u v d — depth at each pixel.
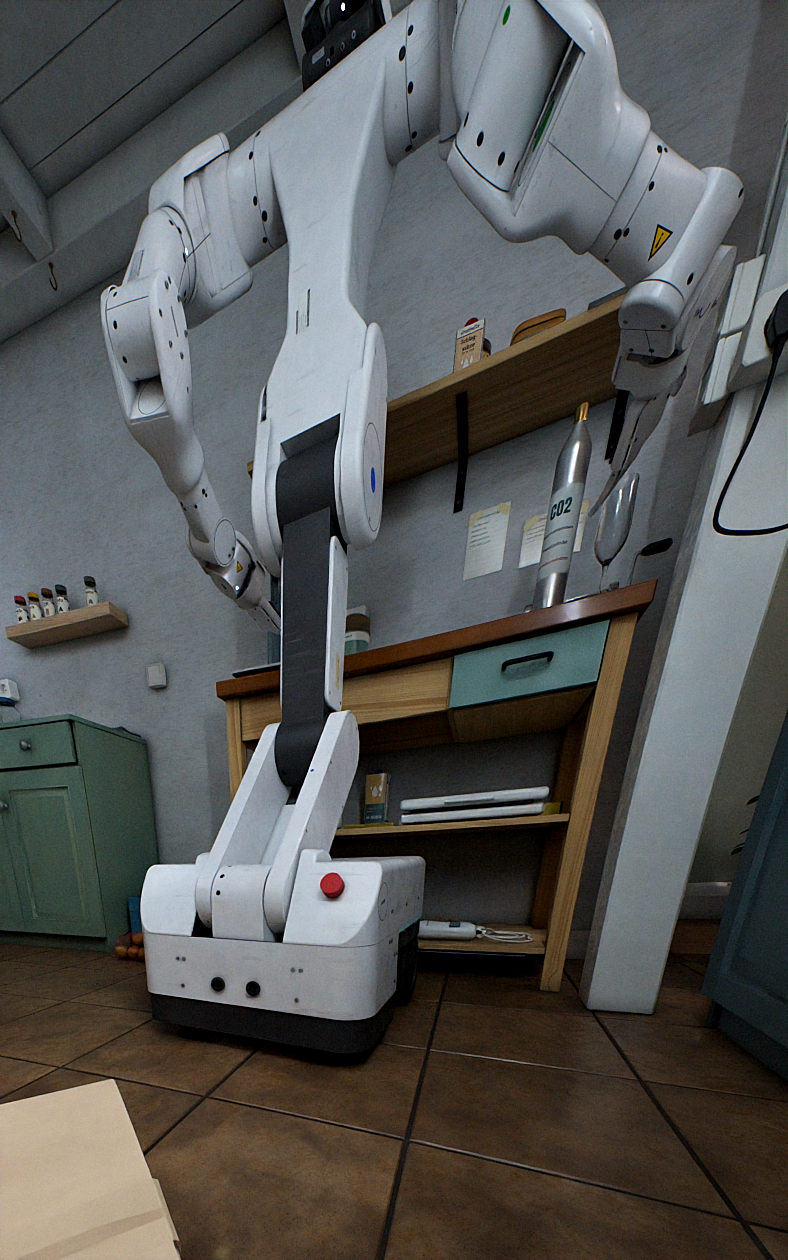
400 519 1.539
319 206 0.860
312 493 0.911
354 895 0.778
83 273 1.688
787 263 0.797
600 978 1.115
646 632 1.391
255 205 0.922
